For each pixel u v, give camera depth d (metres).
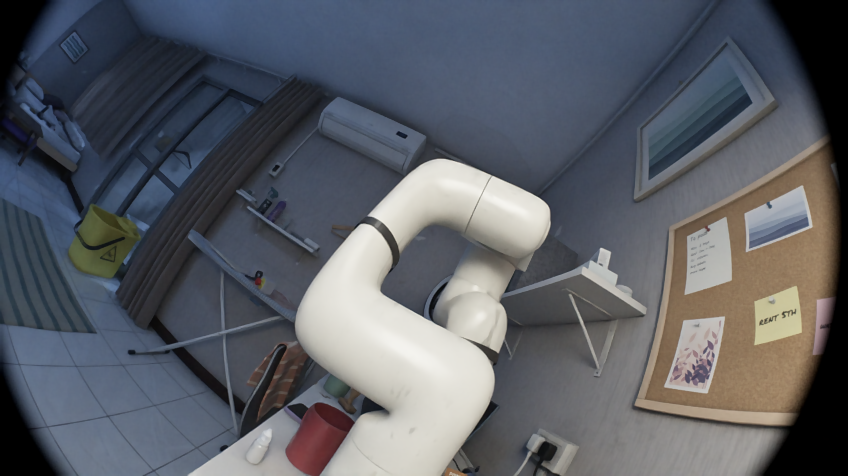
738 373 0.179
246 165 1.670
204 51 2.184
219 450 0.857
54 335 0.538
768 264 0.194
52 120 1.277
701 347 0.267
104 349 0.797
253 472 0.230
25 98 0.840
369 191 1.878
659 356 0.348
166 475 0.512
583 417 0.446
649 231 0.562
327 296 0.192
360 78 1.794
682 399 0.250
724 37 0.353
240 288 1.561
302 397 0.562
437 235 1.803
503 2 0.908
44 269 0.709
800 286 0.126
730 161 0.334
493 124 1.577
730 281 0.262
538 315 0.810
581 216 1.026
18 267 0.506
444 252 1.765
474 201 0.282
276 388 0.717
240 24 1.741
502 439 0.654
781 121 0.193
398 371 0.165
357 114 1.874
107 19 1.854
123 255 1.415
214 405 1.169
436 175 0.288
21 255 0.564
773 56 0.188
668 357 0.327
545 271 0.822
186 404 0.992
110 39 2.116
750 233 0.244
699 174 0.430
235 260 1.621
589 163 1.187
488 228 0.283
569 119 1.244
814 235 0.116
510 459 0.556
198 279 1.545
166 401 0.891
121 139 1.904
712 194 0.373
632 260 0.585
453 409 0.153
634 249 0.596
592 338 0.587
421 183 0.278
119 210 1.663
